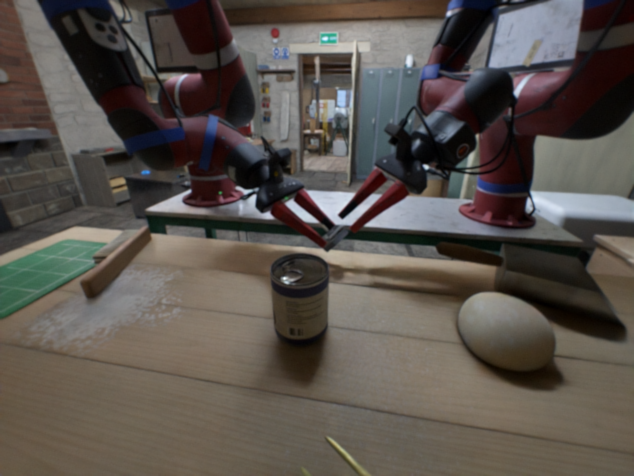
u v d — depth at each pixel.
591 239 1.141
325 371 0.322
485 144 0.756
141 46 4.127
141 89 0.438
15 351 0.340
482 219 0.788
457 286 0.482
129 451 0.243
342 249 2.469
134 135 0.430
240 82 0.660
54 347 0.347
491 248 0.730
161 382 0.305
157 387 0.300
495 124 0.683
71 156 3.281
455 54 0.524
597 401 0.291
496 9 0.520
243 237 2.675
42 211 3.014
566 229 1.142
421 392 0.299
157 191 2.815
